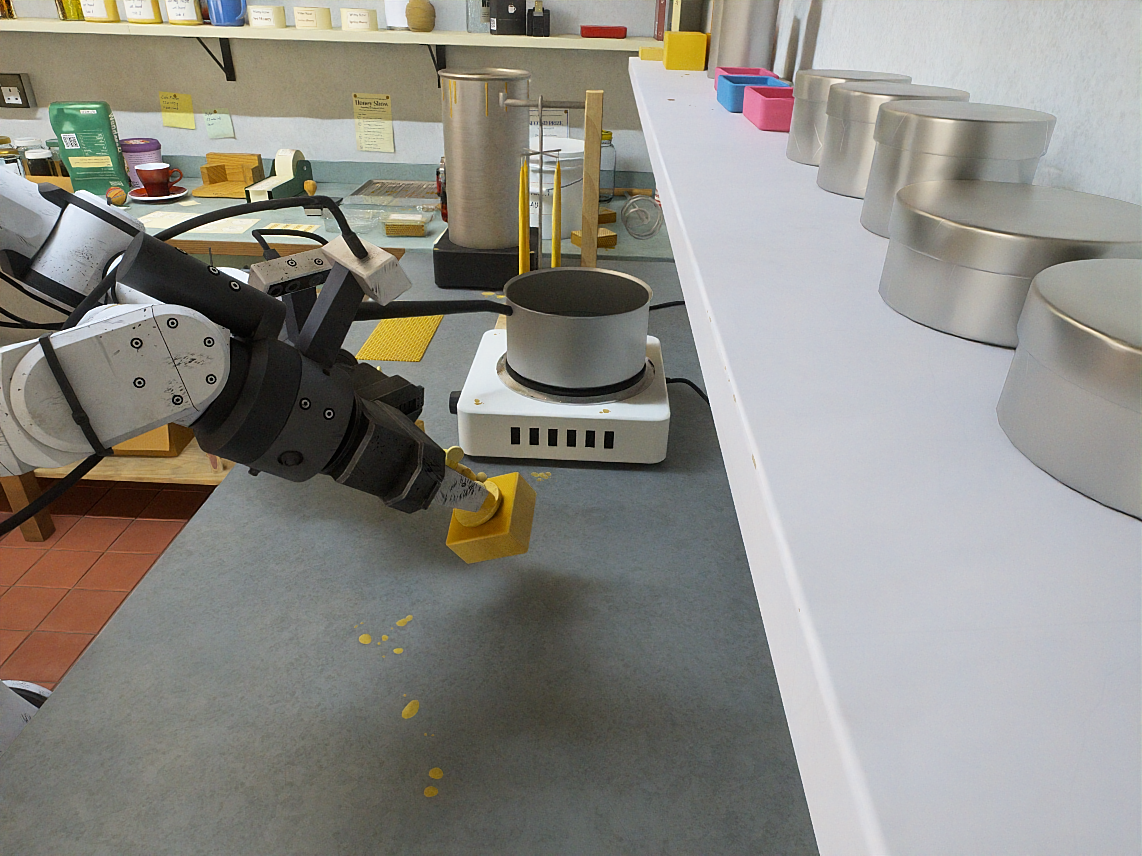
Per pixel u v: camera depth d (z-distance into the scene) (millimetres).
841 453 172
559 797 533
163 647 644
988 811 96
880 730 106
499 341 1052
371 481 548
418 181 2147
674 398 1069
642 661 644
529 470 898
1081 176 379
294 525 794
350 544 769
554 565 749
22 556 2105
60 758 549
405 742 569
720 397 215
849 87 392
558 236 1173
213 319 489
